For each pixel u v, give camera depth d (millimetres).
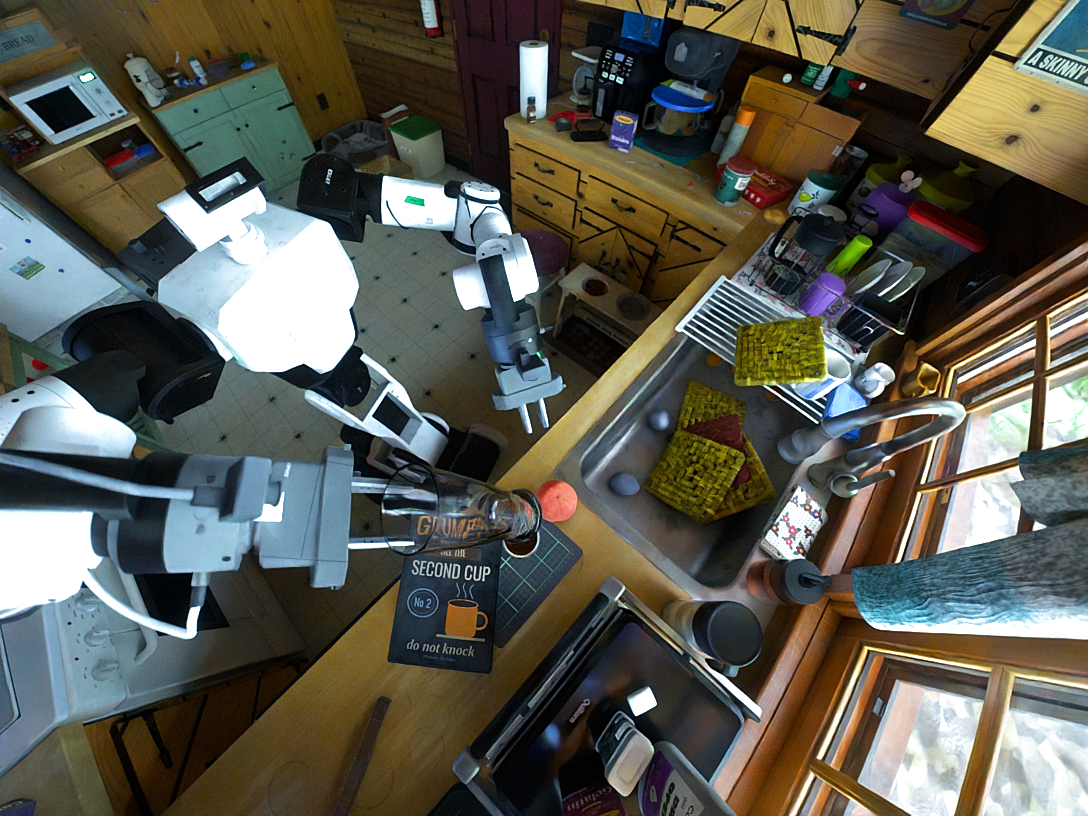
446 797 483
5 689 513
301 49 2590
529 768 419
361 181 587
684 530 874
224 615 1032
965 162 908
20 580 152
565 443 776
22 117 1745
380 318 2133
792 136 1145
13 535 155
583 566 658
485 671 570
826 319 886
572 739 434
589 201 1573
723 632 432
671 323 936
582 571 653
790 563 538
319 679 563
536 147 1556
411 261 2376
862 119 992
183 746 656
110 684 602
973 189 935
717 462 817
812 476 720
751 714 454
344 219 587
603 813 348
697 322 924
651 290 1658
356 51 2750
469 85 2225
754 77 1094
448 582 639
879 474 535
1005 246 749
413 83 2583
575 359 1970
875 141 1119
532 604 624
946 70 725
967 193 919
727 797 440
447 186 637
